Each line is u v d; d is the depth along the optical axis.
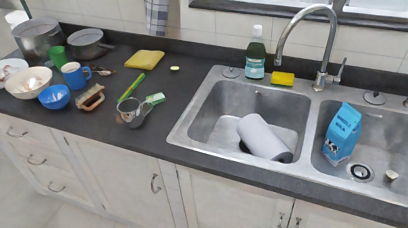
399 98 1.138
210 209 1.213
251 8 1.214
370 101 1.125
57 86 1.219
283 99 1.241
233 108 1.374
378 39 1.096
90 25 1.586
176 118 1.129
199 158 0.982
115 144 1.072
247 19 1.234
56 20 1.556
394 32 1.061
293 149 1.243
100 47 1.392
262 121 1.211
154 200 1.354
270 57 1.291
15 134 1.439
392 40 1.081
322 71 1.144
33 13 1.687
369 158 1.188
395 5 1.038
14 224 1.787
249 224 1.180
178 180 1.151
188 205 1.254
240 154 0.982
